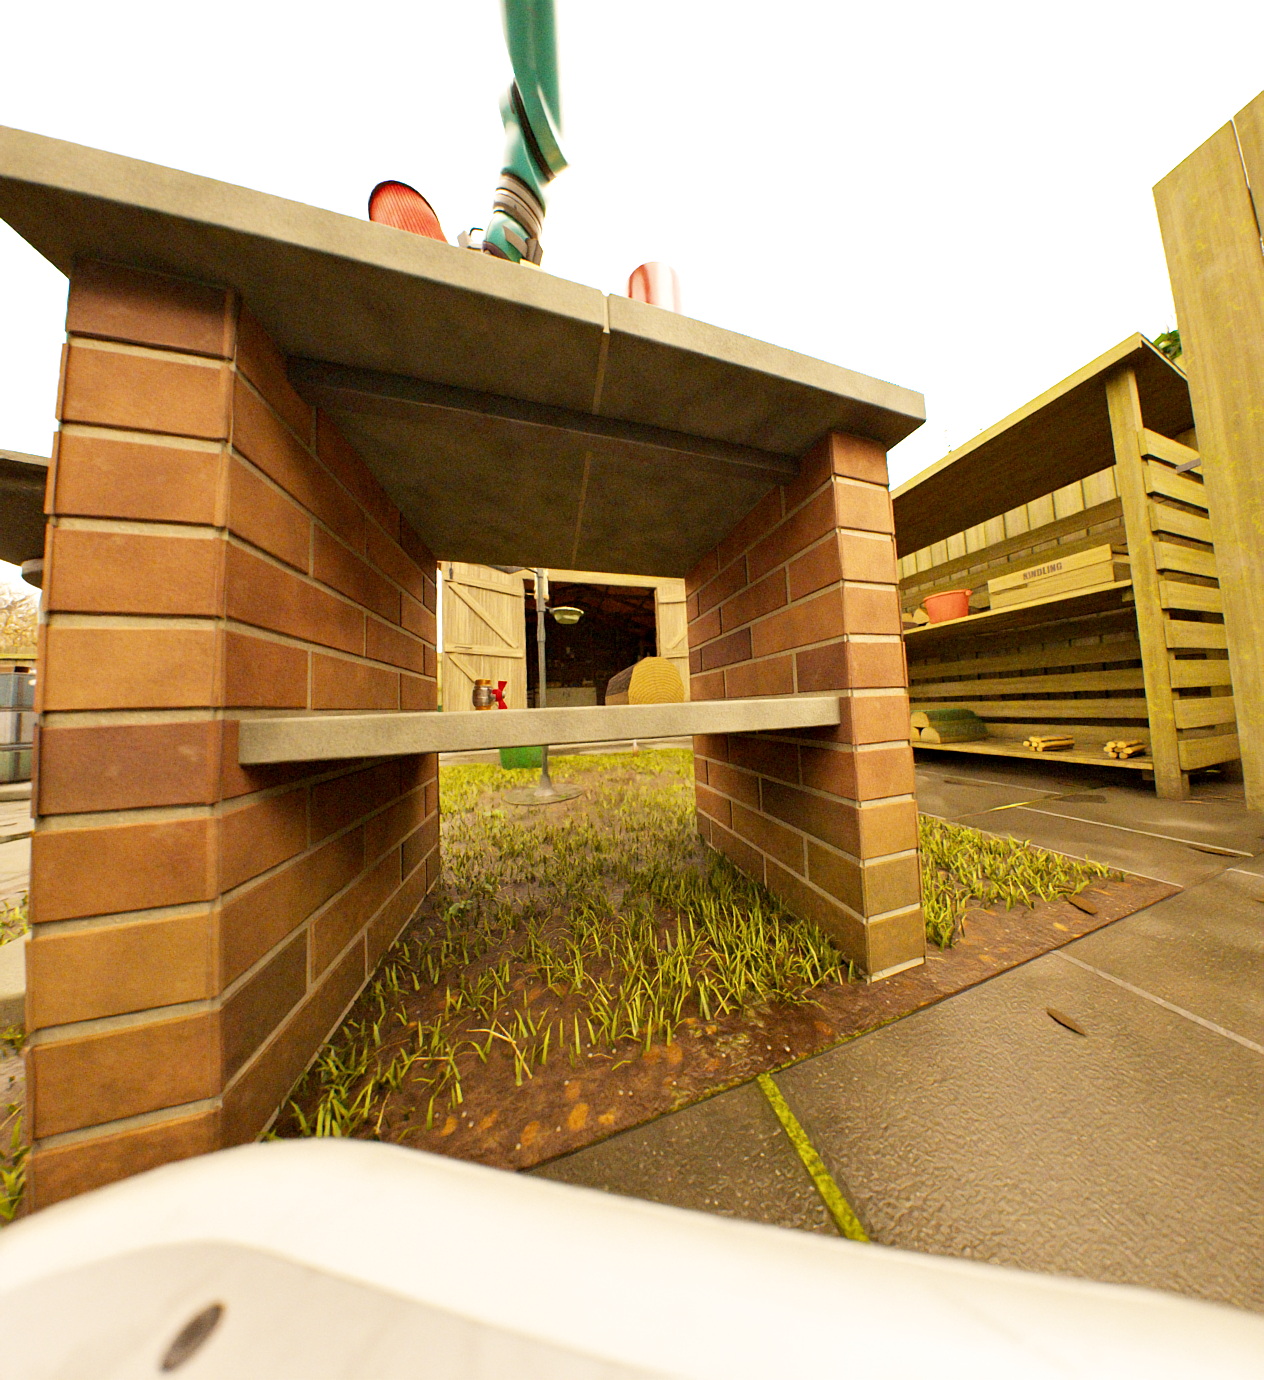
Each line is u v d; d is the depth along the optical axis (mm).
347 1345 61
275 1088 294
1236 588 752
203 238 247
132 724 243
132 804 240
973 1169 245
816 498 481
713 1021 379
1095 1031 340
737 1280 68
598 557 826
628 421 435
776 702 423
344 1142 103
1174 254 804
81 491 242
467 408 378
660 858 800
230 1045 255
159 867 242
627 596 5064
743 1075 321
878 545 464
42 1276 69
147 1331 62
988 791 1216
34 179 214
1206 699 1051
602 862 780
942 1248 209
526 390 386
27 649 5339
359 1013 406
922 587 2396
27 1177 212
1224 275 742
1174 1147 246
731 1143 269
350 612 436
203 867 249
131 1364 58
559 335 330
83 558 240
